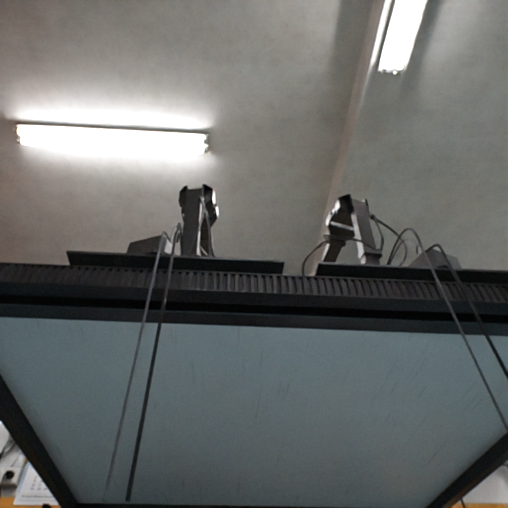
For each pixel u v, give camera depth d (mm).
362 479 1259
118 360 828
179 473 1219
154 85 2542
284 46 2398
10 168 2922
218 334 774
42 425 1012
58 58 2434
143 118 2682
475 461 1173
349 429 1036
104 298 671
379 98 2382
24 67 2467
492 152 2860
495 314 704
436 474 1236
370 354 820
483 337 785
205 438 1065
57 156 2861
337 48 2406
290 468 1199
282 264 743
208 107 2636
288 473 1224
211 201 1149
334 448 1110
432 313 712
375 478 1255
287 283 688
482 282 777
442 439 1078
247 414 981
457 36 2367
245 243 3401
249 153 2854
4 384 875
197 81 2527
